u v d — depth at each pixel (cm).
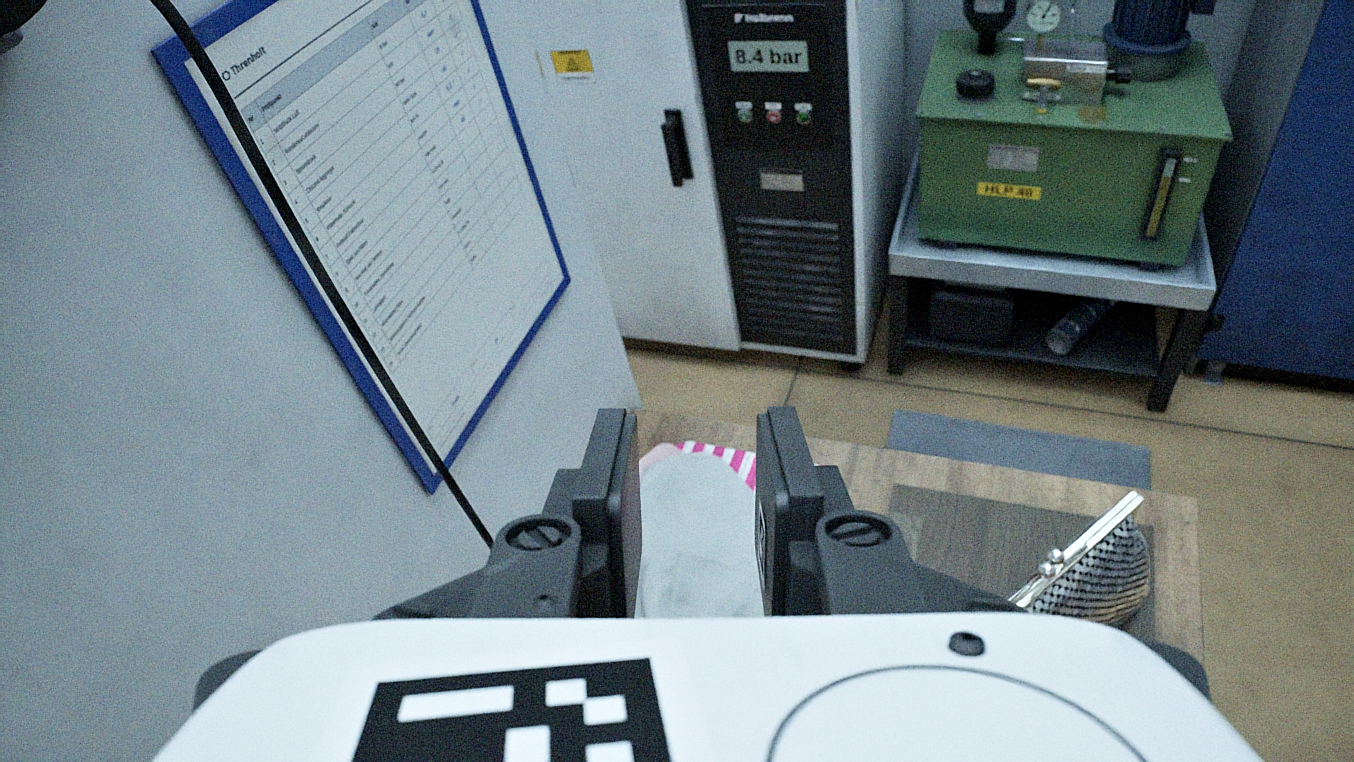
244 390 37.6
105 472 31.1
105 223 29.6
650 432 80.6
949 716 6.2
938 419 186.5
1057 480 68.7
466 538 58.2
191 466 35.2
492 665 7.0
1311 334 159.8
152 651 34.2
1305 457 161.5
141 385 32.2
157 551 34.0
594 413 75.4
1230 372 179.4
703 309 195.7
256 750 6.0
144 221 31.2
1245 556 149.1
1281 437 166.2
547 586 9.7
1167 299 152.2
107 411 30.9
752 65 143.8
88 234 29.0
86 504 30.5
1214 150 135.9
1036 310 189.7
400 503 50.5
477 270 53.9
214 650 37.6
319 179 39.4
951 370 196.7
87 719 31.3
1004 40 163.5
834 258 172.3
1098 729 6.0
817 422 192.4
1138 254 157.9
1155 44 144.5
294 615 42.7
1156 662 7.0
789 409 14.7
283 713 6.4
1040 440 177.3
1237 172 156.7
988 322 178.5
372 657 7.3
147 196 31.1
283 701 6.6
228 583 38.1
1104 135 142.0
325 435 43.4
